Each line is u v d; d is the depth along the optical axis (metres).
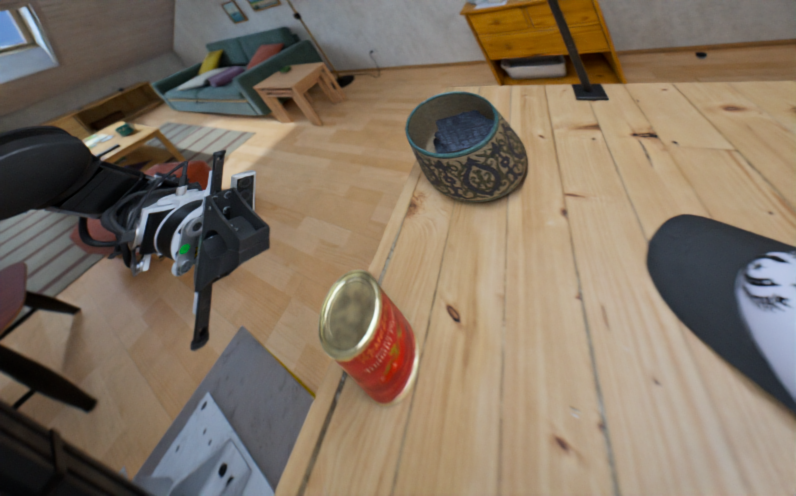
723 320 0.240
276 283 0.970
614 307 0.284
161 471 0.399
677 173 0.391
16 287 0.878
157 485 0.358
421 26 2.205
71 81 3.412
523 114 0.608
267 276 1.004
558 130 0.534
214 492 0.365
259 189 1.487
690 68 1.382
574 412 0.232
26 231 1.776
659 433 0.212
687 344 0.248
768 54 1.313
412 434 0.246
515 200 0.425
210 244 0.242
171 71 4.450
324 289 0.903
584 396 0.238
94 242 0.378
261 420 0.423
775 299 0.213
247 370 0.486
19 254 1.566
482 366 0.272
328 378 0.297
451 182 0.424
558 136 0.520
